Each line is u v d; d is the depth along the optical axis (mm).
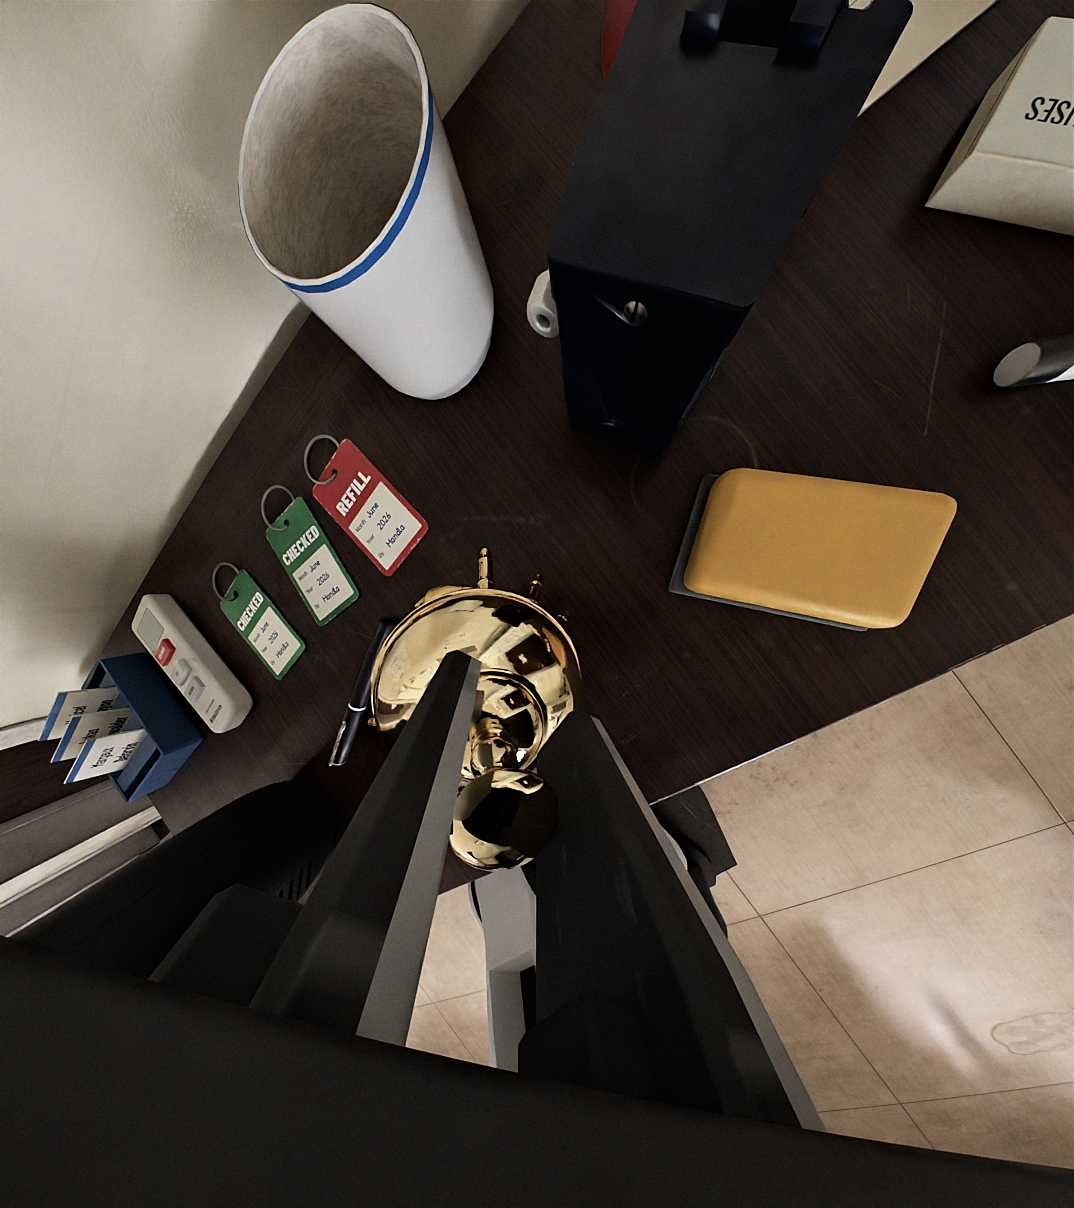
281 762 269
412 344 134
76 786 877
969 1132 854
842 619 127
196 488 263
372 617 220
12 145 107
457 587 126
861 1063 907
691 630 166
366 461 201
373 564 213
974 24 107
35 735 378
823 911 872
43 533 218
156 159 129
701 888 669
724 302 71
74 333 154
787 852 874
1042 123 96
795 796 847
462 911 1231
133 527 256
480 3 144
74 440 188
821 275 131
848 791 811
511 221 159
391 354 138
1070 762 682
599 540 172
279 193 117
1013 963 767
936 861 781
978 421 125
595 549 173
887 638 144
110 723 273
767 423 144
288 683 252
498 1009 342
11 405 160
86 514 226
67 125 110
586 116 143
